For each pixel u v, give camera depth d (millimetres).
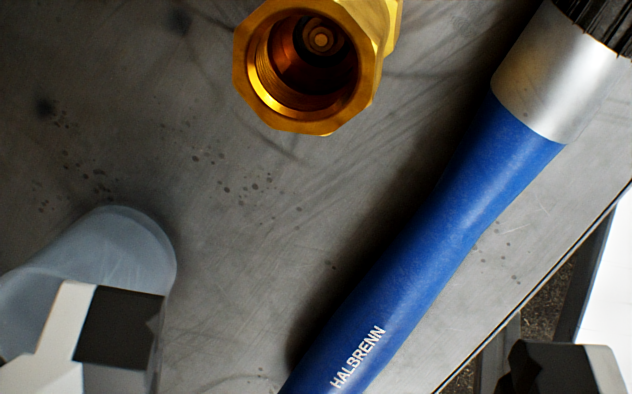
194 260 306
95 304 104
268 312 310
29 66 284
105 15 269
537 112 222
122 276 317
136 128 286
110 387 97
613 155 255
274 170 282
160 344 115
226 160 285
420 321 298
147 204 299
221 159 285
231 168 286
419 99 261
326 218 287
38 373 91
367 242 288
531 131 226
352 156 274
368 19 197
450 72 255
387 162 273
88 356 95
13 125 296
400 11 244
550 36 215
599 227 356
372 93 196
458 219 248
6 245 323
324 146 275
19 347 348
